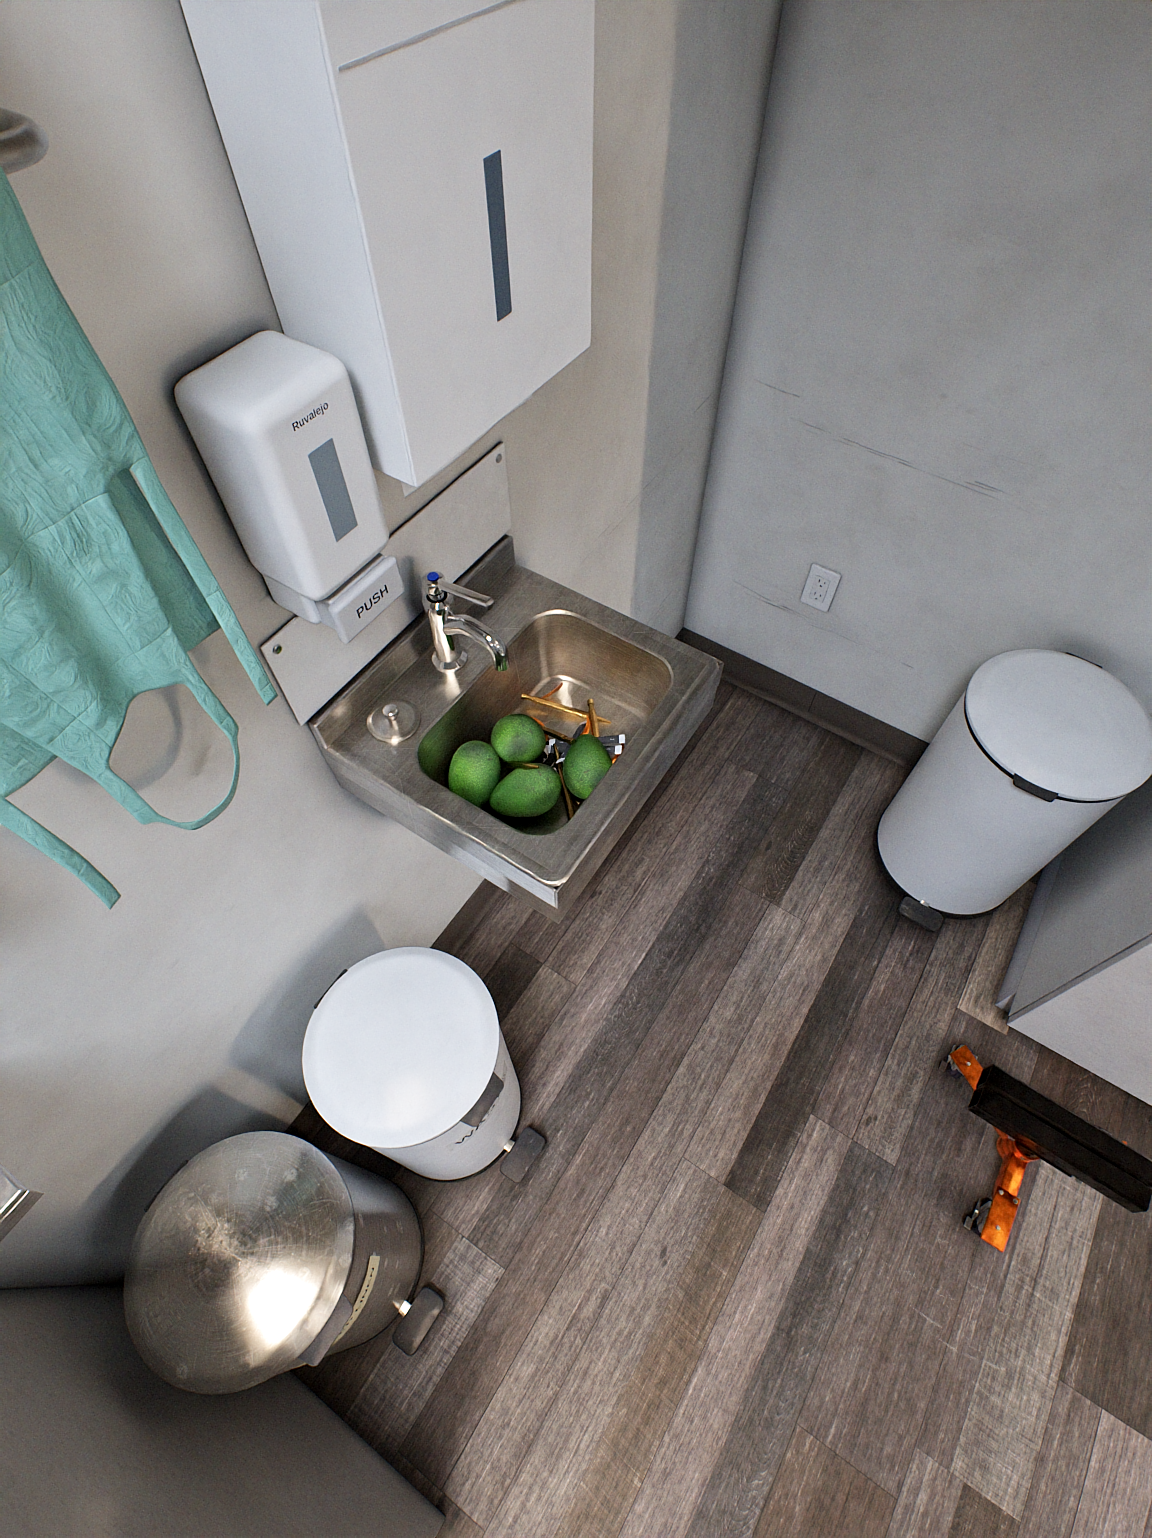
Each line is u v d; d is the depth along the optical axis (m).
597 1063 1.585
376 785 0.932
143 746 0.720
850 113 1.105
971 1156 1.500
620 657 1.080
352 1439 1.227
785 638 1.923
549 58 0.585
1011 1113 1.319
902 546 1.558
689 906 1.776
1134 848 1.384
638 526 1.500
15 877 0.666
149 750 0.728
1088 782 1.306
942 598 1.593
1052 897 1.669
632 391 1.218
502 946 1.717
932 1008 1.656
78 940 0.763
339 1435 1.206
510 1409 1.281
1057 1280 1.391
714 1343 1.334
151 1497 0.758
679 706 0.987
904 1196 1.461
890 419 1.388
